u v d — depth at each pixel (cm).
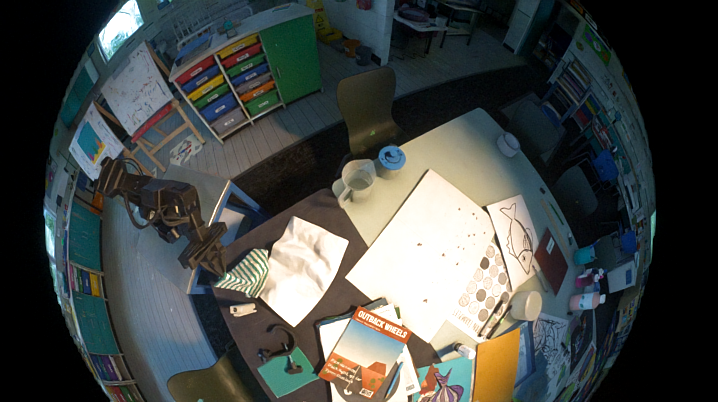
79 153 47.5
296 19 95.4
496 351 42.3
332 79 178.2
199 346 94.4
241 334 47.5
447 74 184.8
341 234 58.3
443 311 49.0
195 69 86.1
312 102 165.8
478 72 191.9
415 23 166.4
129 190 26.1
